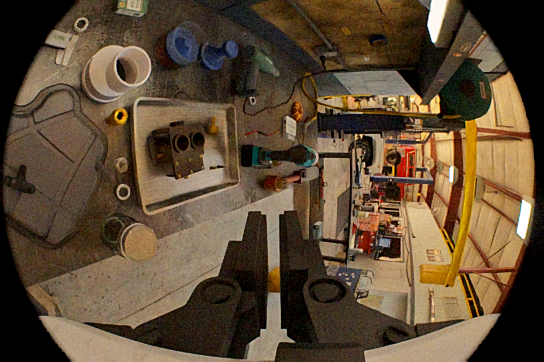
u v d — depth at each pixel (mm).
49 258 289
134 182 487
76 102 334
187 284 1764
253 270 58
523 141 2792
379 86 1822
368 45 937
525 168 2774
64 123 283
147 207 514
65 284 869
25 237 244
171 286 1614
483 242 4979
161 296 1519
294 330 57
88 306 979
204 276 1946
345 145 6732
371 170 6836
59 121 273
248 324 56
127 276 1279
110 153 426
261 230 81
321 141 4624
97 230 400
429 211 11066
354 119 1512
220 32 685
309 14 701
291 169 1230
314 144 1532
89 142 338
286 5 641
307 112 1405
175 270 1660
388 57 1052
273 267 3093
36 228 240
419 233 8343
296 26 808
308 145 1435
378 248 6645
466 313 3242
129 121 460
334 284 57
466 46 339
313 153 742
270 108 1012
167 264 1593
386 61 1120
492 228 4456
